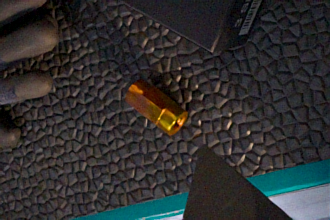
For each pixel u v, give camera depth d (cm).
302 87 33.8
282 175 35.8
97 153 41.6
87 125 41.6
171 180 39.1
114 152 40.9
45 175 44.3
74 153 42.6
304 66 33.5
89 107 41.2
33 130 44.0
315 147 34.1
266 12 34.0
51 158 43.7
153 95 37.0
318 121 33.7
